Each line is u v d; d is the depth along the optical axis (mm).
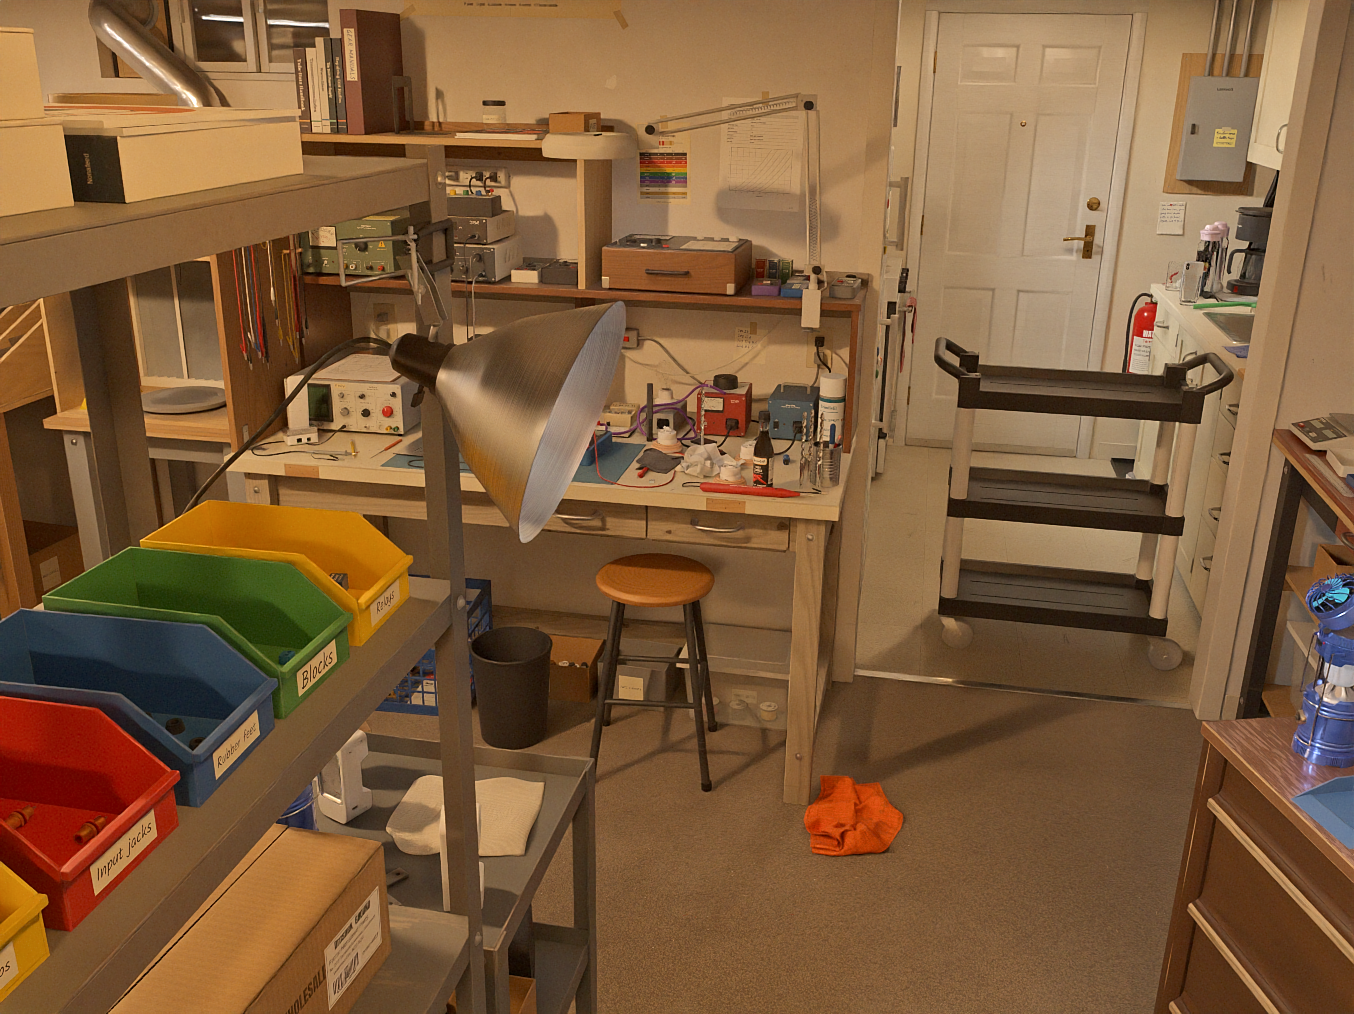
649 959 2501
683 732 3355
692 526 2858
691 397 3454
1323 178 2956
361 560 1105
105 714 780
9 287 549
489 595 3616
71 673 901
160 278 3477
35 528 3866
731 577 3613
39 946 652
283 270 3131
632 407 3350
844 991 2422
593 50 3195
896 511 5056
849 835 2852
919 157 5478
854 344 3002
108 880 707
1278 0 4519
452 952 1224
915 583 4351
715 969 2476
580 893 1799
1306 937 1645
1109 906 2681
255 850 1160
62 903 672
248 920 1064
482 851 1559
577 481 2854
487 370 948
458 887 1267
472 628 3475
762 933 2581
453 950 1226
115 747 761
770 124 3167
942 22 5292
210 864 753
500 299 3437
